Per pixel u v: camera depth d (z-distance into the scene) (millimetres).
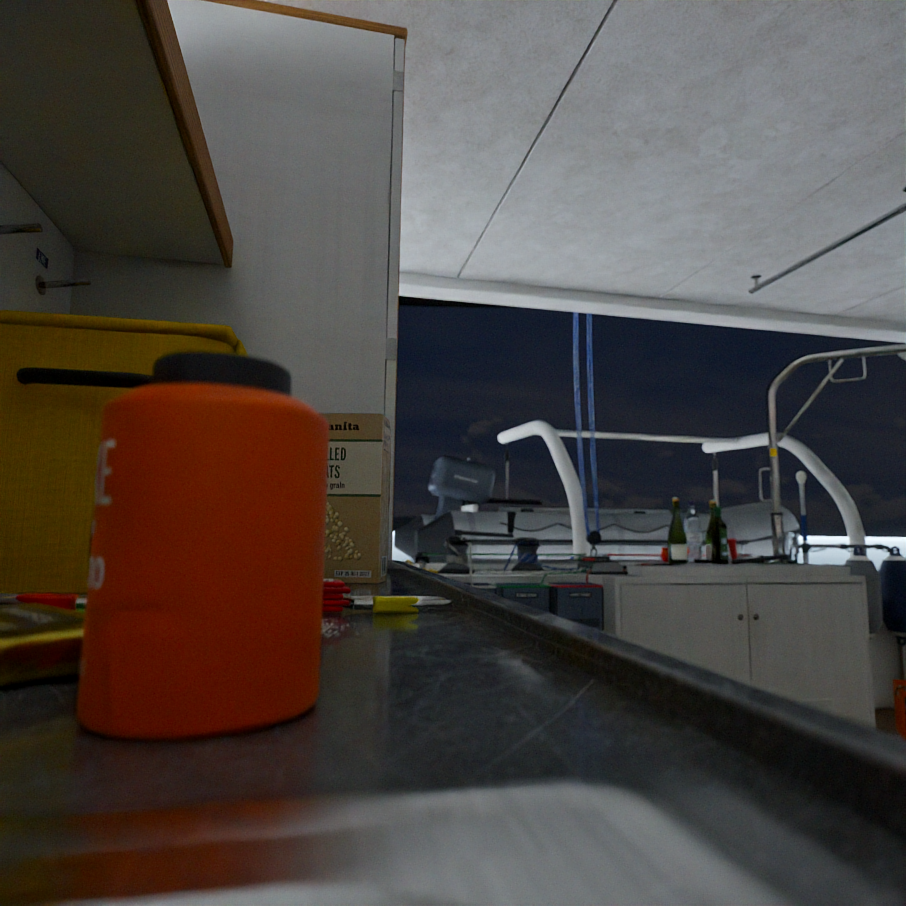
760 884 109
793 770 166
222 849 122
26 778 161
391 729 204
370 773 167
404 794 144
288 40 1160
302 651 217
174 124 708
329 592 485
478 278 2865
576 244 2516
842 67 1550
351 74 1179
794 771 166
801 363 3559
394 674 283
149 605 194
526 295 2949
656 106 1699
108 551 201
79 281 914
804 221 2310
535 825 133
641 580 2775
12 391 582
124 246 1016
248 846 123
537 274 2813
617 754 184
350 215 1145
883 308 3177
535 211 2262
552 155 1926
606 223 2343
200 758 177
